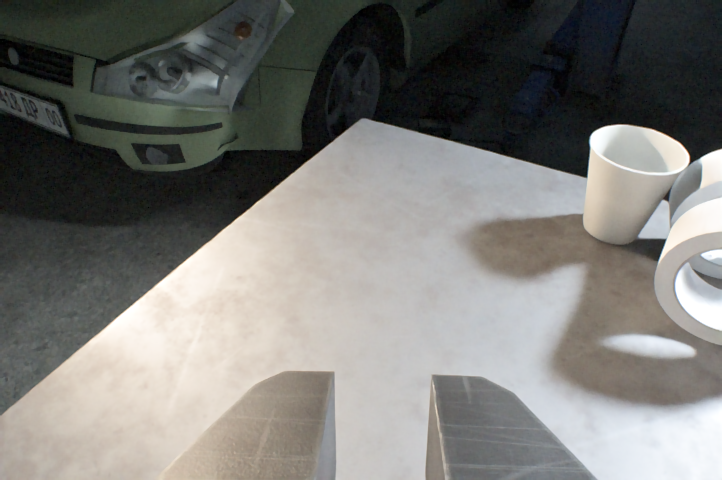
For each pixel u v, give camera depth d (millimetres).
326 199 541
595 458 314
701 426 325
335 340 397
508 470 73
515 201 525
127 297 1567
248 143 1557
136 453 330
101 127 1469
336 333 402
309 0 1477
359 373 373
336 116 1858
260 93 1479
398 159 596
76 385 372
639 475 303
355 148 619
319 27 1535
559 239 476
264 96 1497
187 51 1366
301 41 1506
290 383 95
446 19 2359
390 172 575
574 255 459
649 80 2644
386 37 2074
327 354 387
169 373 379
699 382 351
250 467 74
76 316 1513
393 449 326
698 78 2653
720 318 375
